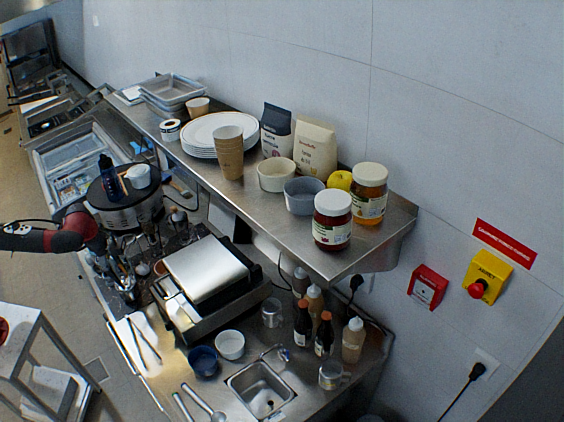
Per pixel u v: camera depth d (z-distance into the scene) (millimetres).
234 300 1319
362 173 850
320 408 1104
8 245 1026
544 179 606
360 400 1376
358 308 1291
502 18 534
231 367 1236
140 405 1965
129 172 1787
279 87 1133
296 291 1334
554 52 485
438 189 835
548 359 451
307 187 999
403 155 877
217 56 1329
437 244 905
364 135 950
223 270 1304
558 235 620
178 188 2060
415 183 884
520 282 737
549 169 590
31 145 2795
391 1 700
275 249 1558
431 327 1043
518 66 556
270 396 1274
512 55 555
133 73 2171
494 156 681
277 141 1081
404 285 1069
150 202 1795
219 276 1283
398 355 1236
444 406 1135
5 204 3647
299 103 1094
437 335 1035
